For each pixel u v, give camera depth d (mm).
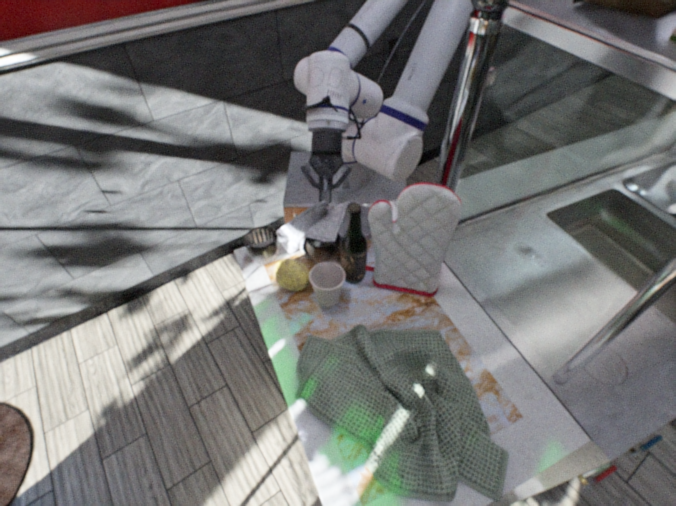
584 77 3518
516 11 564
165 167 1661
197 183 1806
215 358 1768
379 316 849
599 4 547
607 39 463
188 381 1694
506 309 858
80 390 1668
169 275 2053
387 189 1400
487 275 926
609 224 1211
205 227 1999
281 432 1543
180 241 1960
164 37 1350
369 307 866
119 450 1501
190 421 1576
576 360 672
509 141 2999
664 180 1162
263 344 1815
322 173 889
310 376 723
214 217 1993
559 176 1192
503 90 2851
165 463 1468
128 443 1519
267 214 2208
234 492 1400
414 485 620
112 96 1370
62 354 1788
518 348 792
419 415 681
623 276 1120
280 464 1463
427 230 737
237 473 1443
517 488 972
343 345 789
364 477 635
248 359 1763
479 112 2846
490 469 636
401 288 881
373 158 1178
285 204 1351
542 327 826
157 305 1974
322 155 889
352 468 644
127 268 1870
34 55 1157
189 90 1517
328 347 789
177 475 1440
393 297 884
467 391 708
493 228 1036
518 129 3121
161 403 1628
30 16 1109
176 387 1675
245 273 939
